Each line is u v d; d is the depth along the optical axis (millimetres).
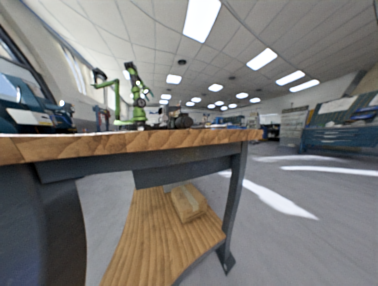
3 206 143
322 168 1556
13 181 140
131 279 324
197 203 556
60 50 1840
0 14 1461
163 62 2542
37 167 146
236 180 377
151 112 7581
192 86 4465
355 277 515
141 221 527
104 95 3085
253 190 1064
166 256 361
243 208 809
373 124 1839
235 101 6813
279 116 5057
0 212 143
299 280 458
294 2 1494
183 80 3825
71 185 186
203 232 460
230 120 6111
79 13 1528
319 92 3822
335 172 1446
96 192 1033
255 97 5470
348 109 2239
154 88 4479
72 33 1770
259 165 1830
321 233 630
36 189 149
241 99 6200
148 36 1681
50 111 1337
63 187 174
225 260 459
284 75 2972
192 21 1467
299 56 2326
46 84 1568
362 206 894
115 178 1430
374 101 2117
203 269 440
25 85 1237
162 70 2980
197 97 6212
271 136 5674
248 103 7072
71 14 1560
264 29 1661
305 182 1133
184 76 3485
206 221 535
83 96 2043
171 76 3437
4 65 1366
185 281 415
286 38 1871
